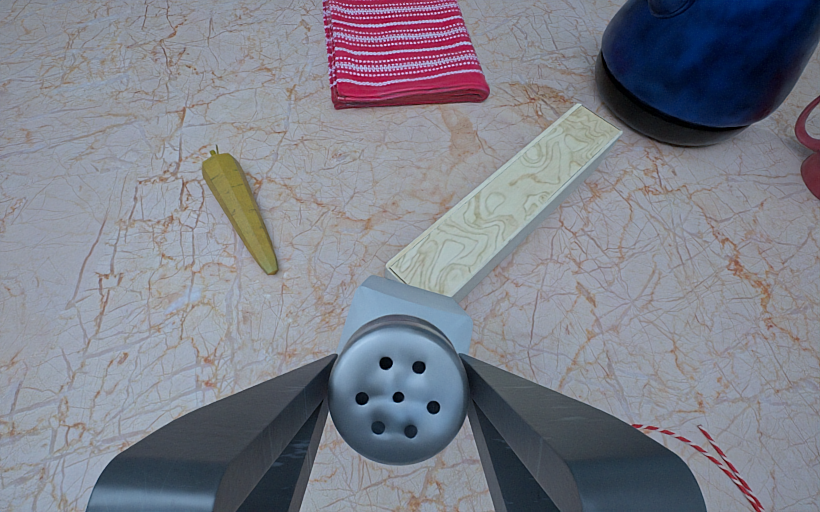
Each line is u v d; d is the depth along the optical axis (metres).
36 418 0.278
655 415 0.302
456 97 0.436
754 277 0.363
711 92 0.360
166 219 0.357
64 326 0.308
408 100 0.432
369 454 0.113
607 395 0.307
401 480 0.273
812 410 0.311
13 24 0.464
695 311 0.344
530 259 0.359
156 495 0.063
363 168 0.396
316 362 0.127
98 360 0.298
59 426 0.277
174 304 0.321
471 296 0.339
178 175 0.379
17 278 0.324
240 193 0.343
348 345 0.115
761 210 0.399
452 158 0.408
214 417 0.084
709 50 0.344
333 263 0.346
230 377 0.298
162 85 0.433
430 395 0.113
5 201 0.356
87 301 0.318
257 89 0.438
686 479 0.065
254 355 0.306
